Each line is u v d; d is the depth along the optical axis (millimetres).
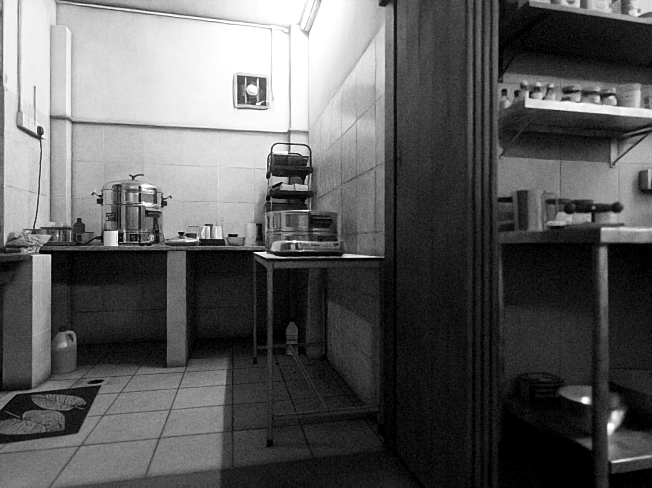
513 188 1657
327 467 1463
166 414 1914
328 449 1590
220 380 2392
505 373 1648
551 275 1697
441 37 1195
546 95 1468
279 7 3284
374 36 1908
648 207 1809
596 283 1136
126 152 3305
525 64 1671
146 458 1521
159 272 3358
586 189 1736
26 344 2235
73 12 3226
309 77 3536
